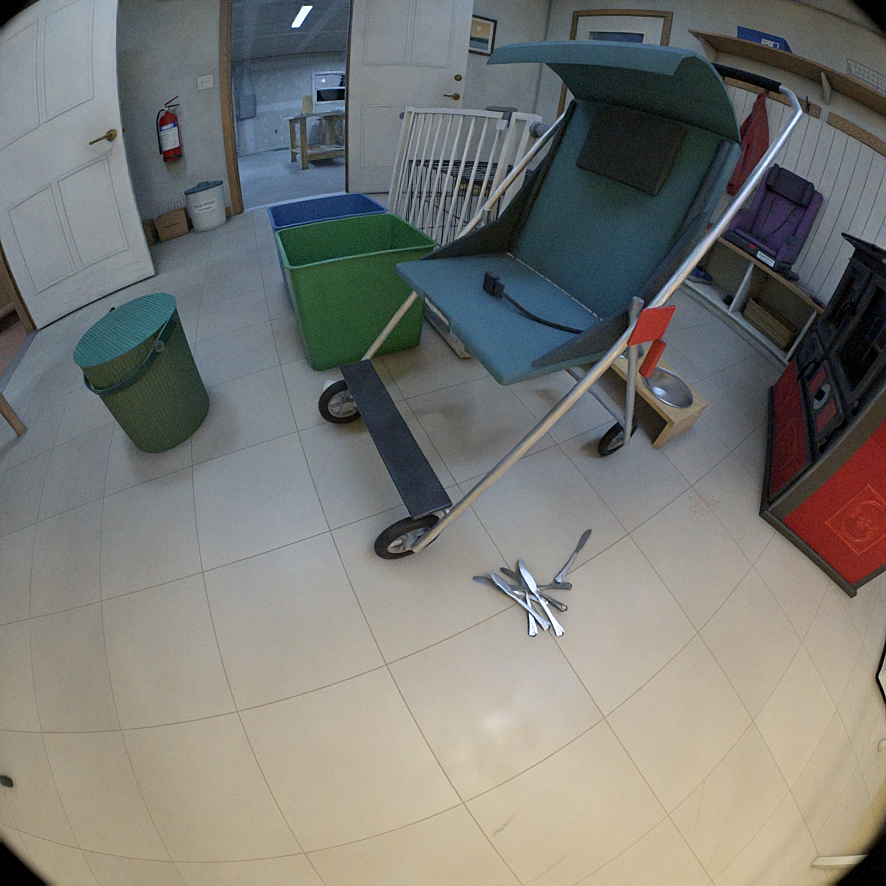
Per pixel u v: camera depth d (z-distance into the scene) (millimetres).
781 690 478
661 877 228
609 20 1370
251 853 273
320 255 1110
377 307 993
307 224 1018
